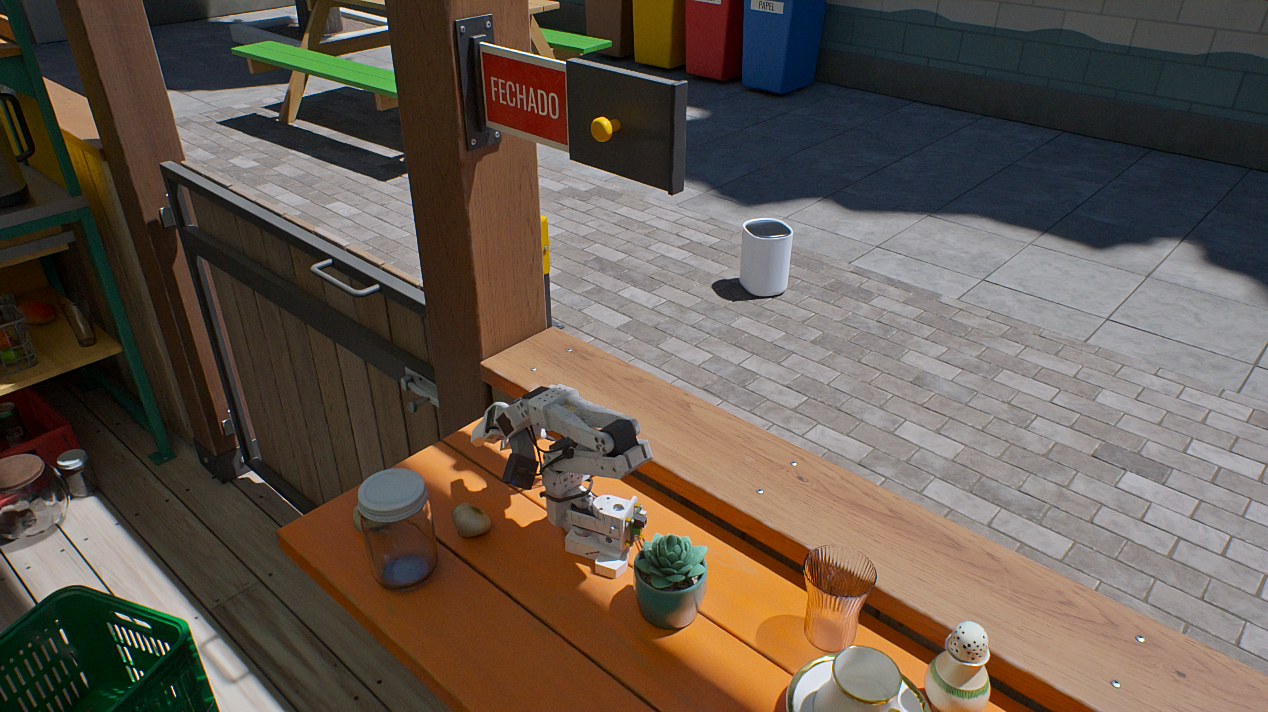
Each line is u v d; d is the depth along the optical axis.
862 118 5.849
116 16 2.035
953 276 3.865
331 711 2.001
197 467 2.741
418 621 0.999
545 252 3.268
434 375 1.655
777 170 5.004
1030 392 3.099
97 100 2.122
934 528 1.056
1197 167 5.034
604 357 1.385
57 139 2.258
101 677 2.037
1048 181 4.853
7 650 1.810
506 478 1.047
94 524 2.524
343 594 1.037
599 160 1.076
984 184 4.818
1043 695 0.880
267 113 5.936
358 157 5.193
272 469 2.592
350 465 2.165
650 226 4.332
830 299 3.685
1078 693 0.860
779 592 1.036
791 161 5.133
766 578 1.055
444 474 1.220
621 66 7.036
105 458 2.780
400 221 4.381
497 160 1.261
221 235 2.159
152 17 8.230
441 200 1.286
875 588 0.981
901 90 6.208
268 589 2.333
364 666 2.105
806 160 5.147
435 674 0.938
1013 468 2.739
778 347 3.355
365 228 4.312
